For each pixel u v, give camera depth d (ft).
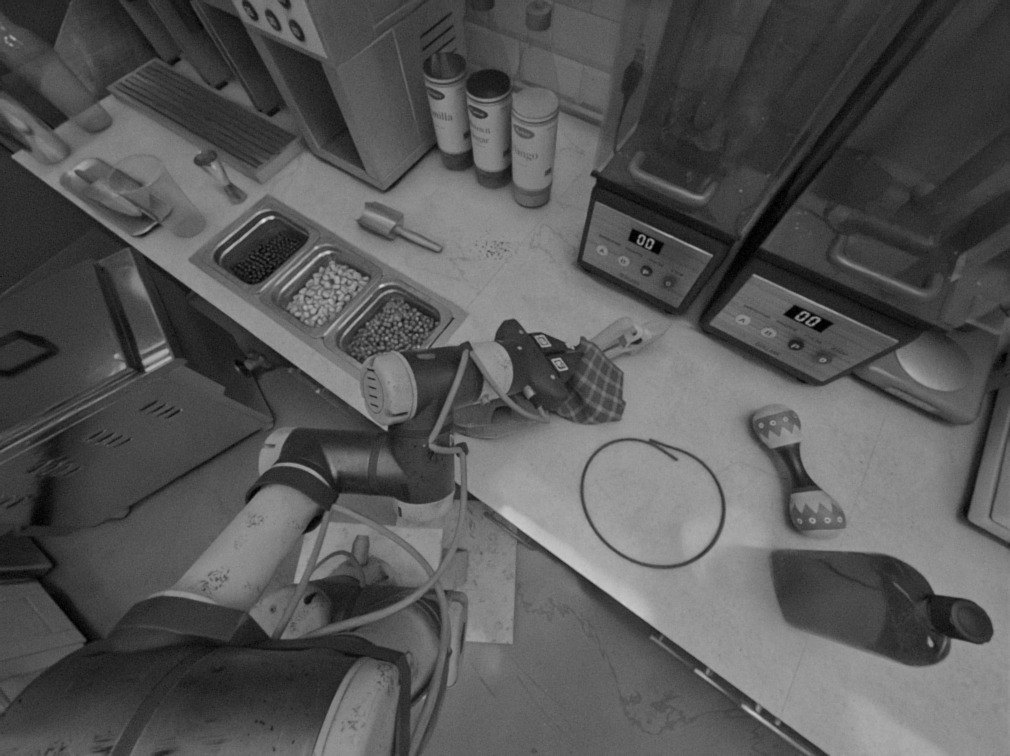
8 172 3.842
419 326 2.237
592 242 1.963
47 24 3.507
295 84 2.218
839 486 1.755
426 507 1.161
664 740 3.761
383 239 2.379
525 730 3.819
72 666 0.612
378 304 2.288
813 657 1.514
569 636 4.109
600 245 1.933
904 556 1.640
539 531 1.717
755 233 1.902
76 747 0.532
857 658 1.509
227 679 0.601
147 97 2.859
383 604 1.197
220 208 2.515
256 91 2.710
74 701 0.568
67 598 4.379
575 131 2.703
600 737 3.782
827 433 1.848
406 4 1.947
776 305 1.624
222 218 2.481
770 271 1.537
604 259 2.010
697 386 1.957
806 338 1.666
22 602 3.855
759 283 1.589
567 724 3.828
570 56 2.471
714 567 1.643
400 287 2.231
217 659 0.639
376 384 1.027
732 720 3.805
